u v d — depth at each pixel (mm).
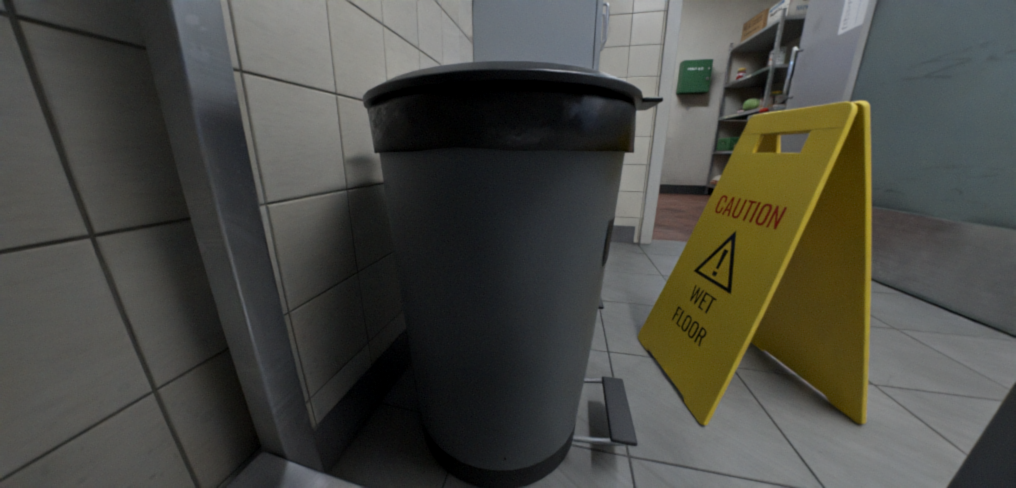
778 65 2549
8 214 177
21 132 180
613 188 358
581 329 396
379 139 332
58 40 191
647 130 1555
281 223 376
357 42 485
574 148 283
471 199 302
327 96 434
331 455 474
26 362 187
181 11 205
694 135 3651
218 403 310
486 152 284
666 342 704
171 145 234
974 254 868
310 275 428
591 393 639
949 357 710
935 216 971
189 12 210
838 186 483
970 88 892
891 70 1126
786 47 2745
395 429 554
